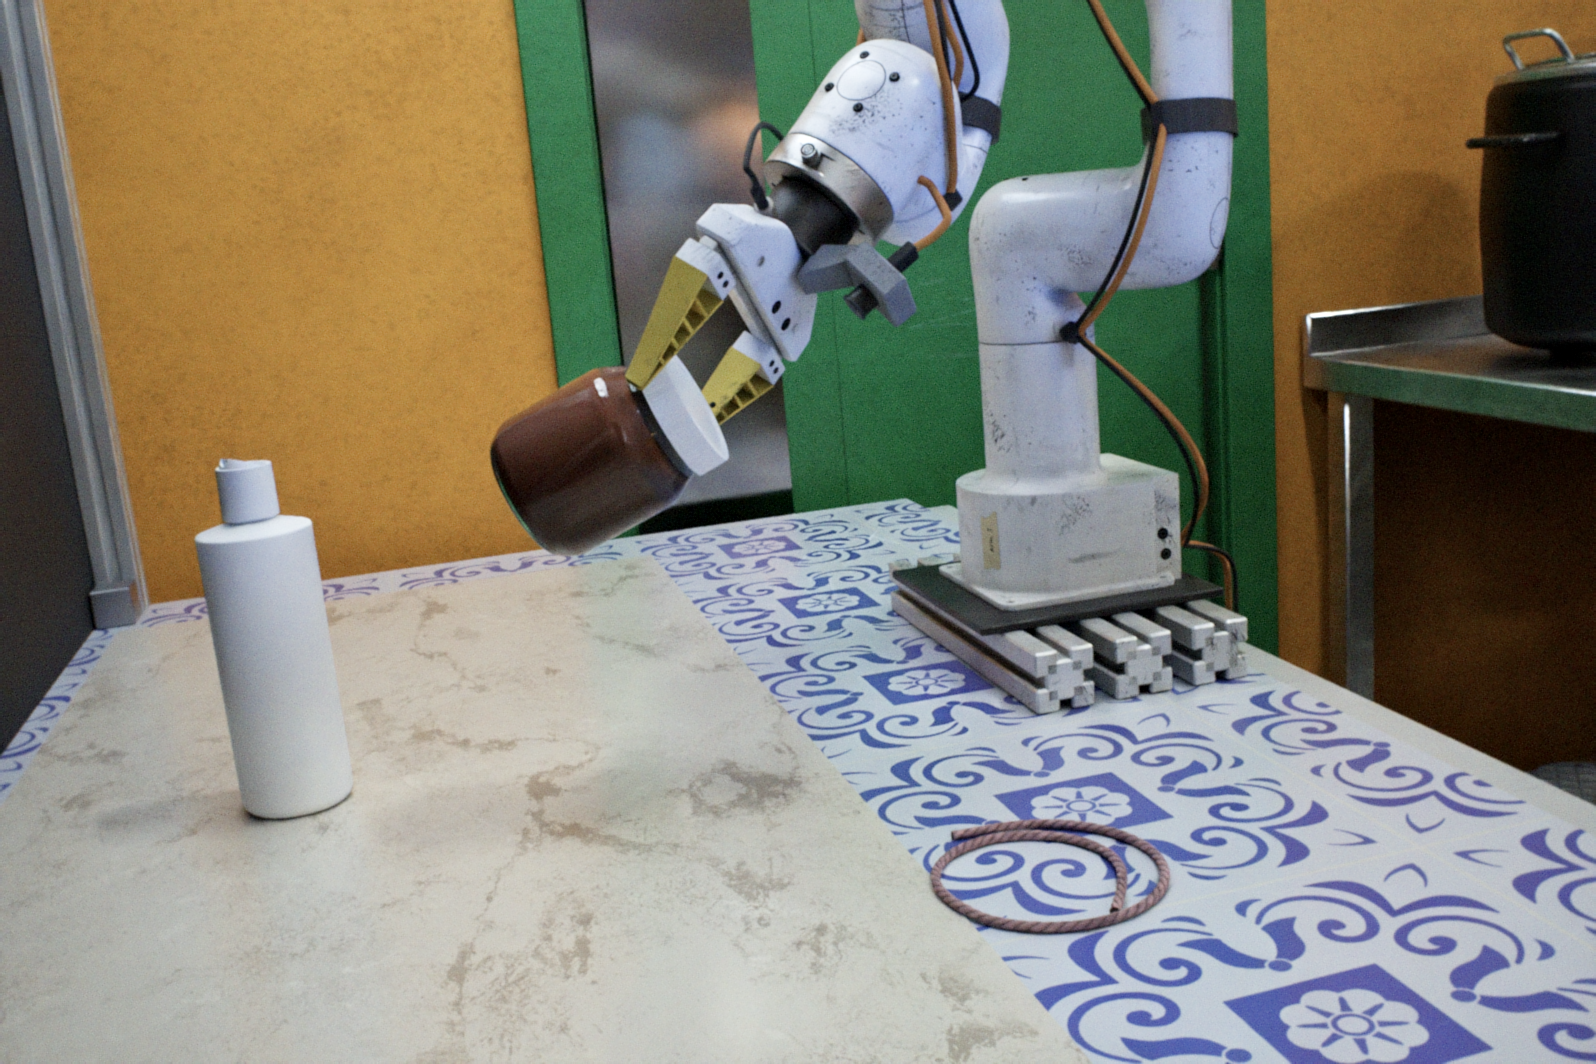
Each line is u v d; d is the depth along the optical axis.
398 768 0.931
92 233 1.416
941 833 0.770
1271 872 0.694
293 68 1.439
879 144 0.802
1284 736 0.858
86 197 1.409
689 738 0.940
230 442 1.488
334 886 0.766
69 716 1.098
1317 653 1.901
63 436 1.350
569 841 0.798
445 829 0.828
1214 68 0.912
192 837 0.847
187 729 1.044
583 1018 0.617
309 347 1.492
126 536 1.389
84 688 1.169
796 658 1.090
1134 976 0.614
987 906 0.687
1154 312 1.759
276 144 1.448
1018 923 0.659
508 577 1.420
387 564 1.554
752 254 0.778
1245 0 1.691
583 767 0.905
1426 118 1.800
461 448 1.553
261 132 1.442
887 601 1.222
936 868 0.717
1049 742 0.882
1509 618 1.978
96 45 1.387
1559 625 2.004
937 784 0.835
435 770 0.922
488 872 0.768
